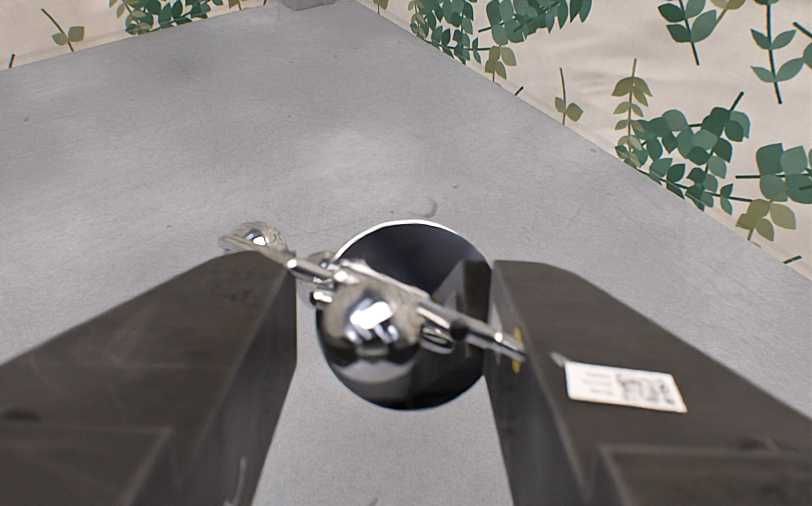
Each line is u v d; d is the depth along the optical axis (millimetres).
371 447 335
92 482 51
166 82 596
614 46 506
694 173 494
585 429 73
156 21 669
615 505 53
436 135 555
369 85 612
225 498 79
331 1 747
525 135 565
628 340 96
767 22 406
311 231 455
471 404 358
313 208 474
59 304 392
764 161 445
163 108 562
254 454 95
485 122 576
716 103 457
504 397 109
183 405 74
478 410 356
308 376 365
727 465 57
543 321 101
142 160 505
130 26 655
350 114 572
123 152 511
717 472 56
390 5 713
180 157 511
